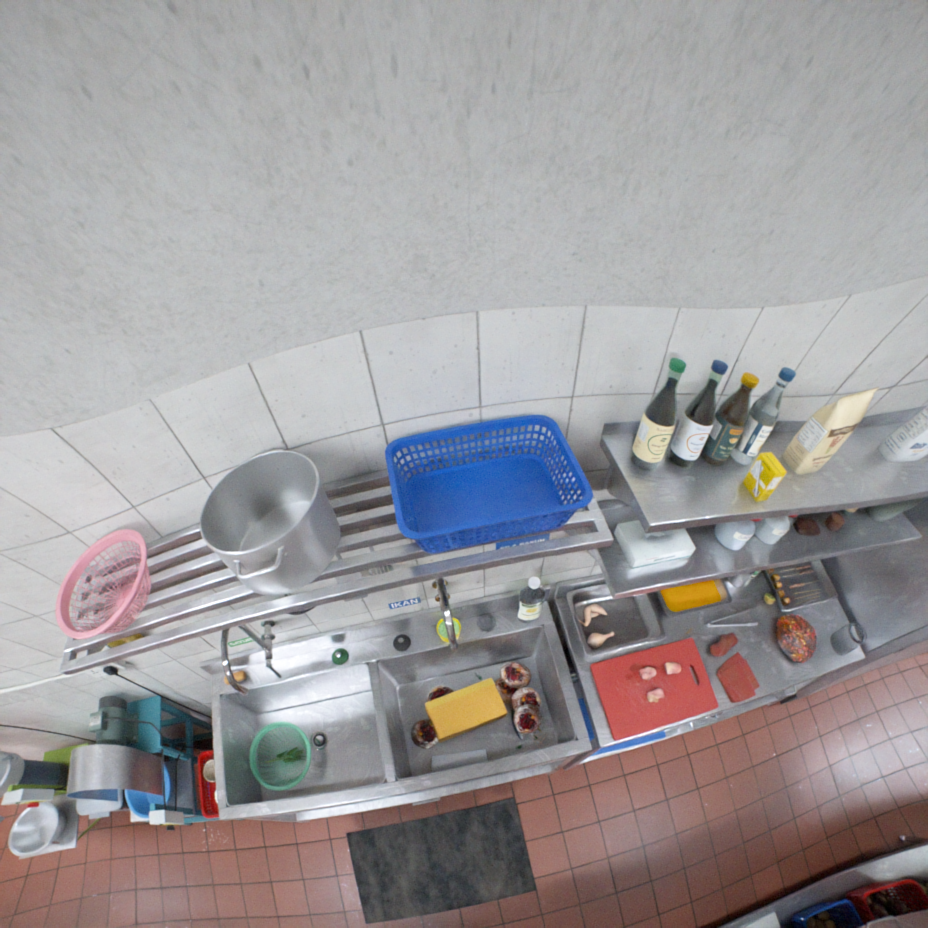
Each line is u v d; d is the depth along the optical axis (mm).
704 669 1547
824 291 647
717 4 387
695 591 1664
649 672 1525
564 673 1579
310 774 1740
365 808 2034
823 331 719
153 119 367
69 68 347
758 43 412
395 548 848
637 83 406
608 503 1215
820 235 570
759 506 877
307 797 1437
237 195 409
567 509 749
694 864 2033
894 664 2388
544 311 639
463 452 886
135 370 542
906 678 2345
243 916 1983
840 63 441
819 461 883
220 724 1543
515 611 1678
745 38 407
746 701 1508
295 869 2096
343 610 1468
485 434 908
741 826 2086
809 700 2331
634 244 534
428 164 417
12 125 365
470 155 418
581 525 874
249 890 2043
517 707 1767
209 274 463
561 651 1611
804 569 1724
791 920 1680
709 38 399
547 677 1745
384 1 343
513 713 1796
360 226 457
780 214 534
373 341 639
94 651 846
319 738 1794
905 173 540
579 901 2005
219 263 456
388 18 348
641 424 820
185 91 358
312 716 1835
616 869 2057
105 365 524
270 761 1724
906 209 576
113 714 1506
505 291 592
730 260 573
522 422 850
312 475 792
